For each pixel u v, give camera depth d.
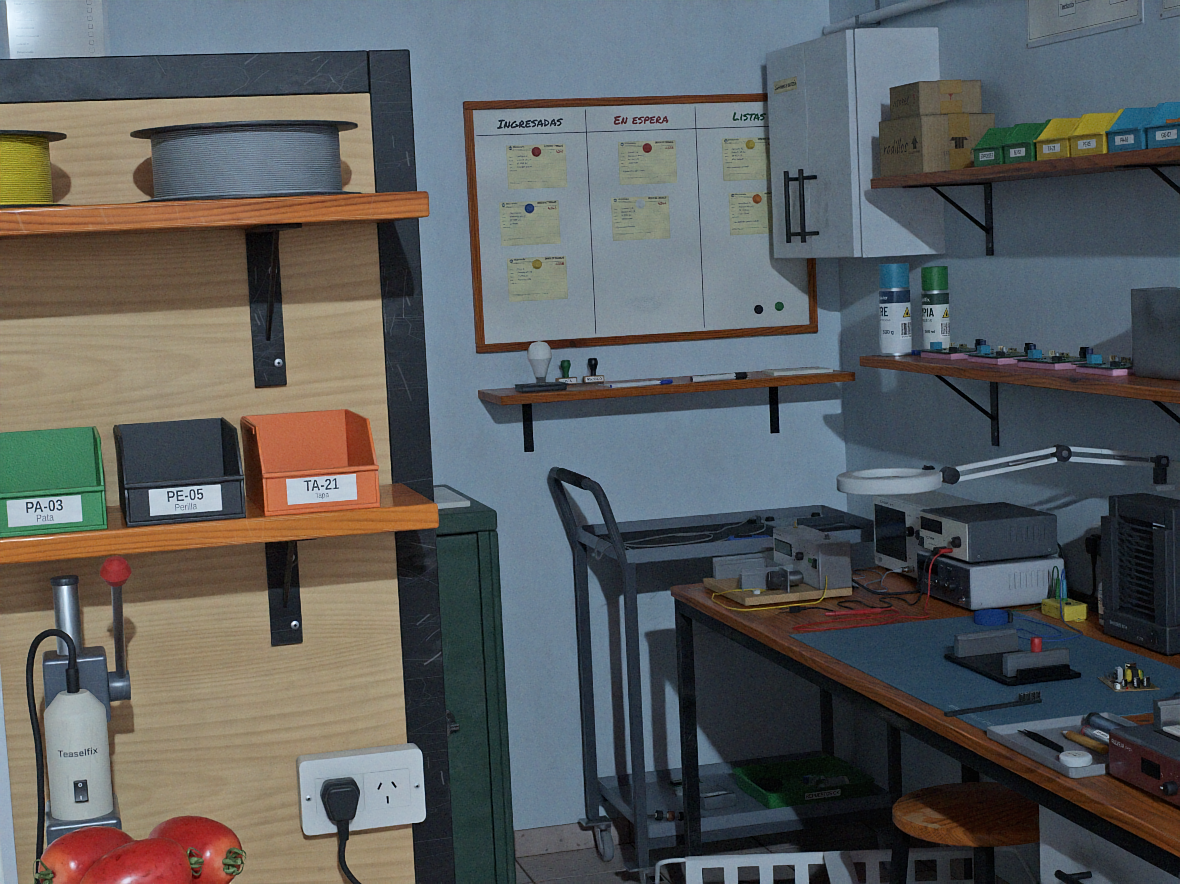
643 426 4.918
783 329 4.973
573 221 4.815
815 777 4.804
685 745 4.229
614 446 4.902
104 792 1.611
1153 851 2.403
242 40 4.581
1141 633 3.379
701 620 4.055
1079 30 3.783
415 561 1.909
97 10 4.485
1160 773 2.473
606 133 4.819
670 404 4.932
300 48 4.618
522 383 4.826
